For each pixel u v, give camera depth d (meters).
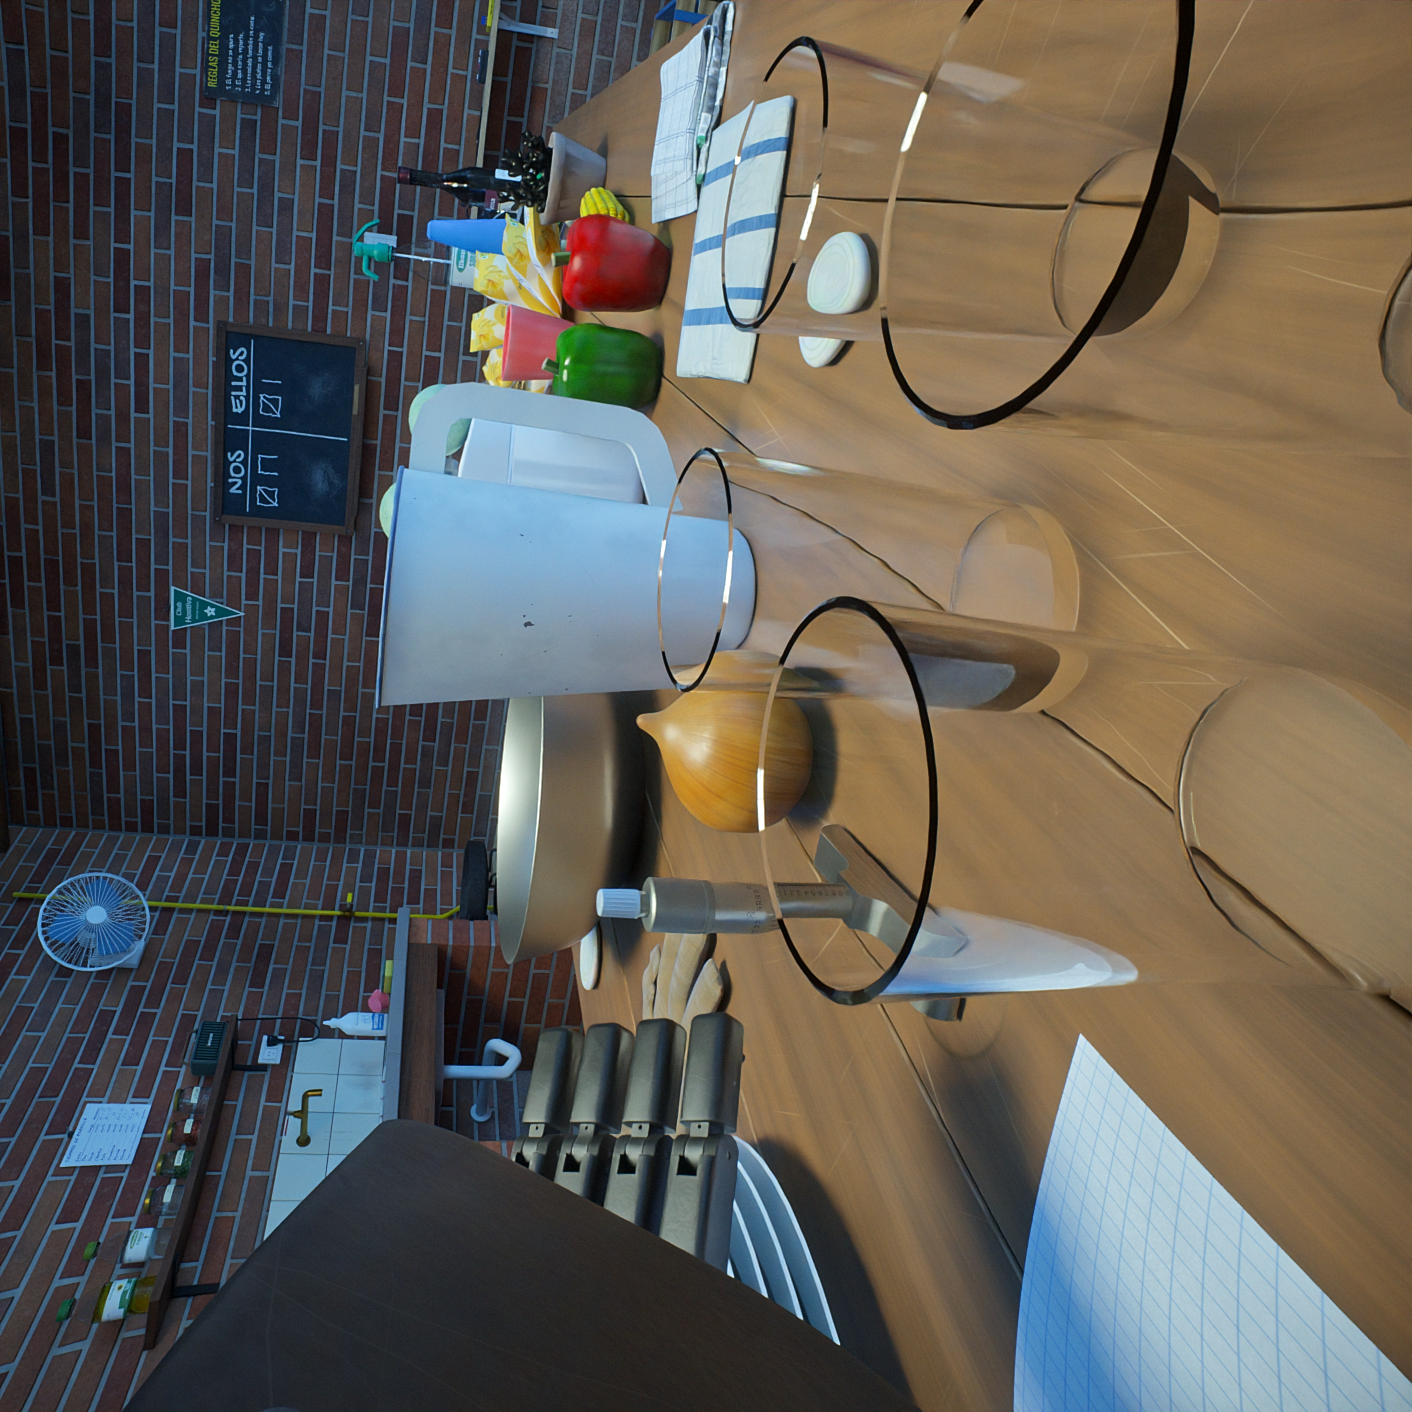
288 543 3.849
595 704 0.680
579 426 0.553
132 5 3.121
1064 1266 0.244
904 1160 0.317
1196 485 0.224
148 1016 3.343
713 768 0.401
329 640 4.026
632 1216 0.236
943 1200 0.293
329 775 4.254
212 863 4.159
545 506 0.519
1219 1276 0.207
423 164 3.402
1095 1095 0.235
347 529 3.831
